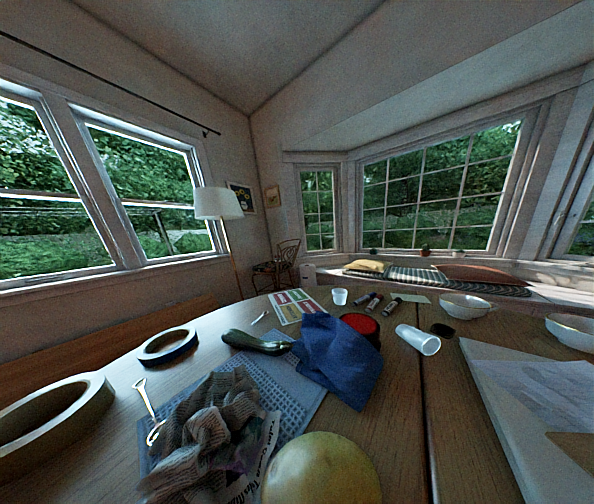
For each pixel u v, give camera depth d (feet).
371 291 1.825
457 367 0.816
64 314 2.742
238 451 0.526
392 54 2.900
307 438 0.491
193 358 0.993
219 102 4.476
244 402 0.620
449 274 3.518
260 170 5.694
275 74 3.901
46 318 2.606
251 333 1.203
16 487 0.505
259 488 0.449
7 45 2.170
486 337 1.007
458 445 0.533
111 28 2.857
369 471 0.424
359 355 0.791
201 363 0.950
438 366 0.828
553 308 2.726
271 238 6.506
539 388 0.644
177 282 4.063
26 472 0.531
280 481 0.407
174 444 0.543
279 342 0.949
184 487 0.454
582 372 0.689
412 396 0.693
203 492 0.442
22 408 0.658
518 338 0.982
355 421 0.618
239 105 4.768
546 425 0.531
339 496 0.373
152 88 3.356
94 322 3.020
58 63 2.481
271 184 5.594
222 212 3.583
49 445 0.562
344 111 3.617
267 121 4.891
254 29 3.013
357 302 1.511
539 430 0.520
